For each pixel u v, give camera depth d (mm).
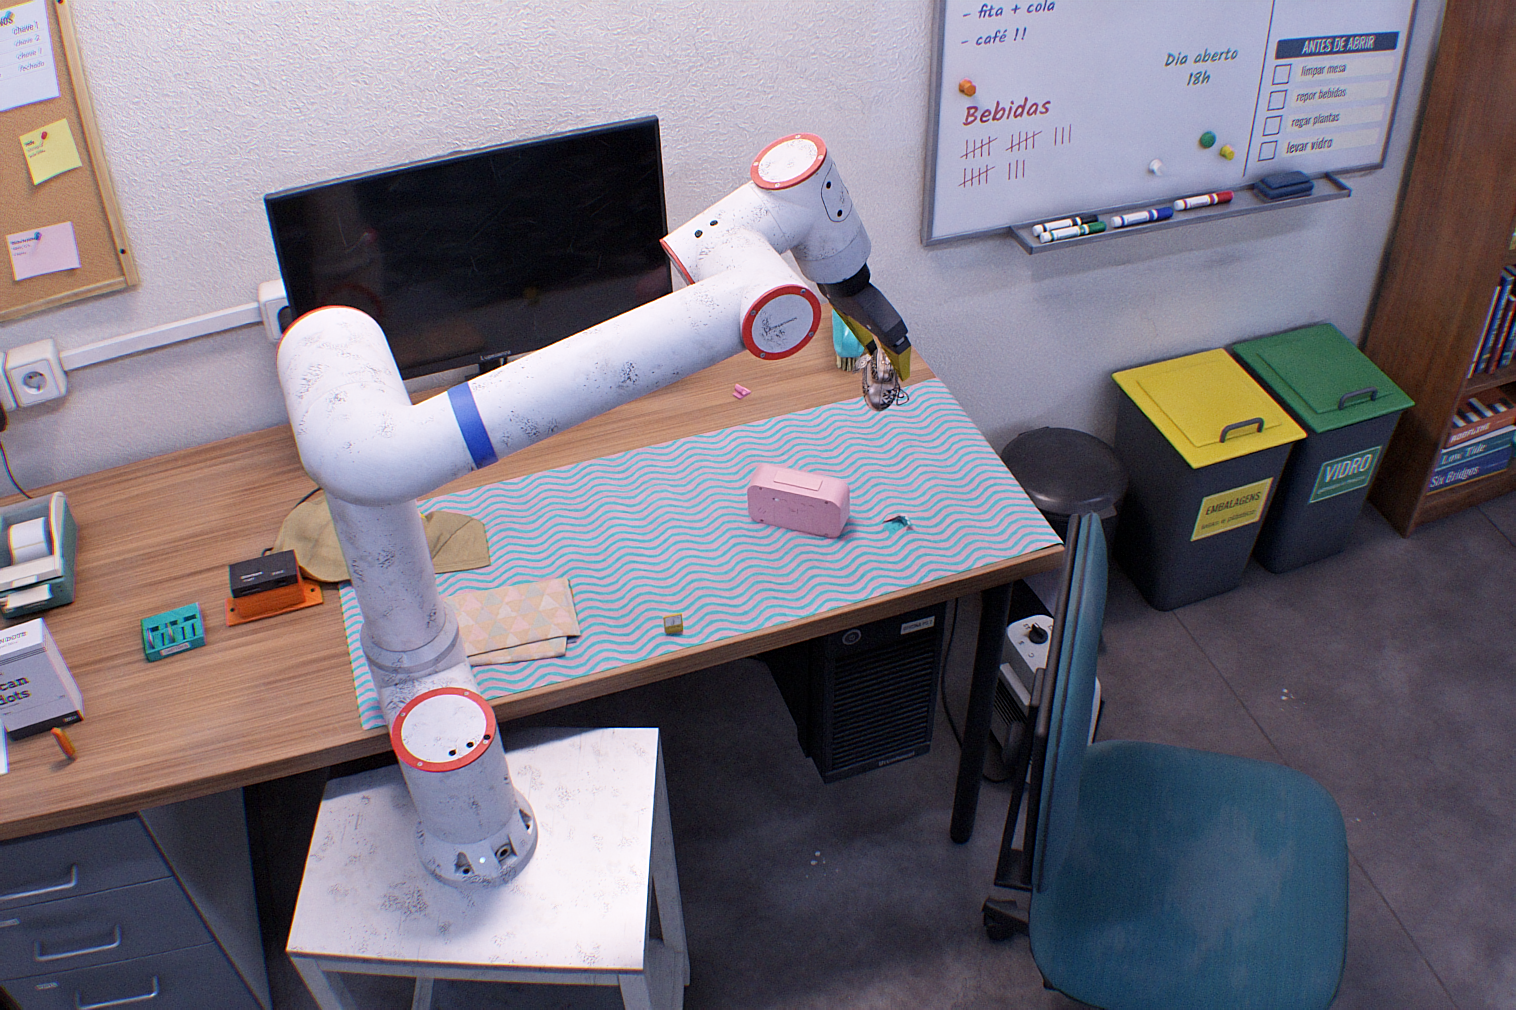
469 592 1759
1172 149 2337
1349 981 2061
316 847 1540
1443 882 2196
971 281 2393
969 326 2459
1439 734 2458
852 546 1823
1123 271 2508
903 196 2225
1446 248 2537
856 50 2020
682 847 2316
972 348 2496
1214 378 2611
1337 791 2369
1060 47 2120
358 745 1577
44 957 1641
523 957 1437
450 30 1775
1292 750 2449
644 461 1960
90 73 1604
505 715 1633
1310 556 2809
